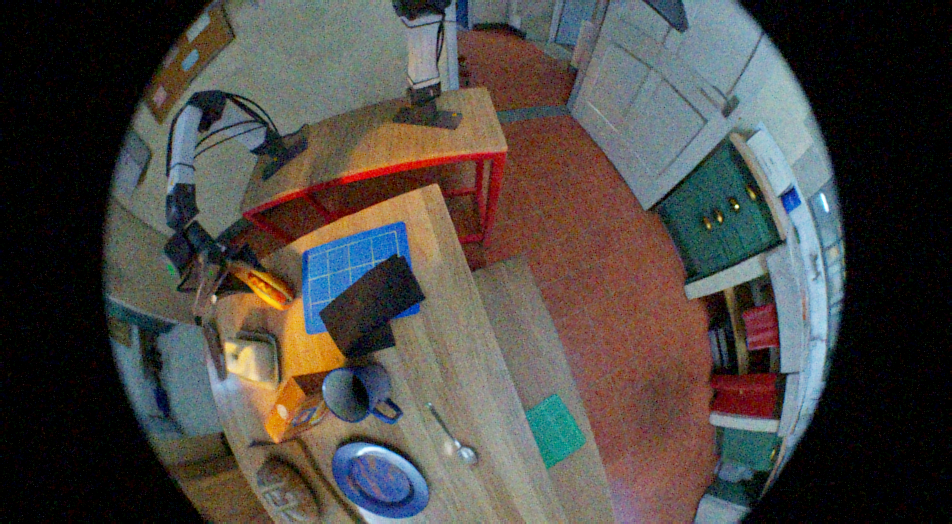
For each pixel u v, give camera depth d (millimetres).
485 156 567
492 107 591
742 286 820
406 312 372
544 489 271
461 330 367
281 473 201
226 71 323
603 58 958
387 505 245
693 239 1017
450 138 546
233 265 258
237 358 270
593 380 1010
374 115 590
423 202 439
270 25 296
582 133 1534
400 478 275
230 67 324
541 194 1336
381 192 1339
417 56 328
